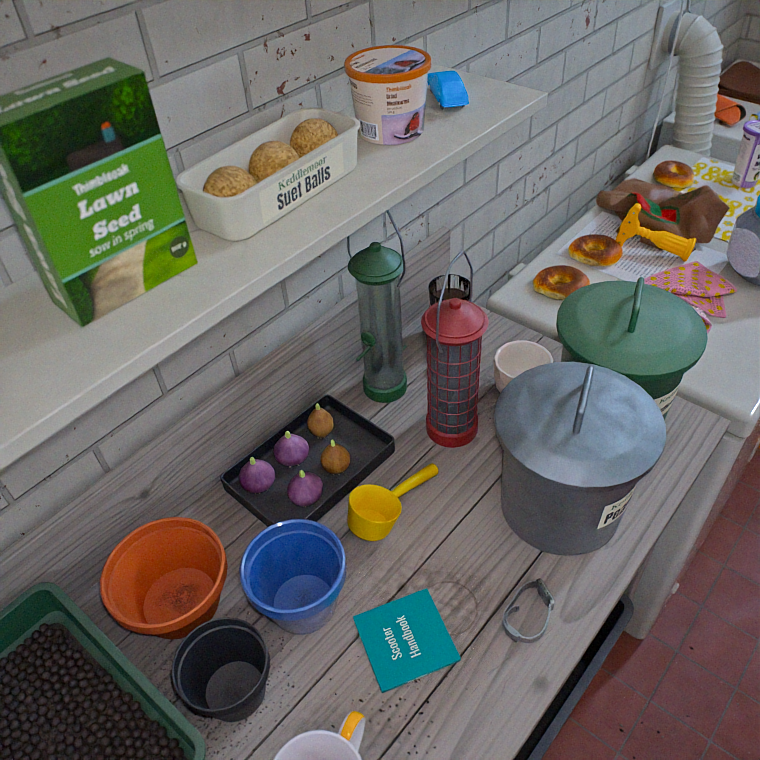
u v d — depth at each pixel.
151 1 0.656
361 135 0.851
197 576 0.891
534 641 0.809
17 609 0.779
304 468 1.016
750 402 1.108
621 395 0.823
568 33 1.306
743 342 1.211
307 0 0.801
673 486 0.963
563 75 1.363
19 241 0.661
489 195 1.342
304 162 0.716
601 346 0.896
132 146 0.568
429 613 0.839
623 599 1.338
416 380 1.143
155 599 0.870
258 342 1.003
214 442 0.964
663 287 1.312
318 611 0.767
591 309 0.941
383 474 1.006
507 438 0.804
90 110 0.528
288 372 1.026
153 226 0.620
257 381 0.979
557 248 1.446
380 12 0.901
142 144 0.574
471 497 0.969
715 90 1.670
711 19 1.890
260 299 0.966
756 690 1.585
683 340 0.893
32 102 0.511
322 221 0.721
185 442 0.917
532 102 0.914
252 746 0.745
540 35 1.232
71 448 0.820
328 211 0.735
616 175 1.831
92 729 0.712
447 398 0.967
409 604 0.849
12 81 0.591
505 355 1.098
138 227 0.608
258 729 0.758
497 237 1.446
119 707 0.737
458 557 0.902
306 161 0.718
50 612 0.816
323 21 0.833
